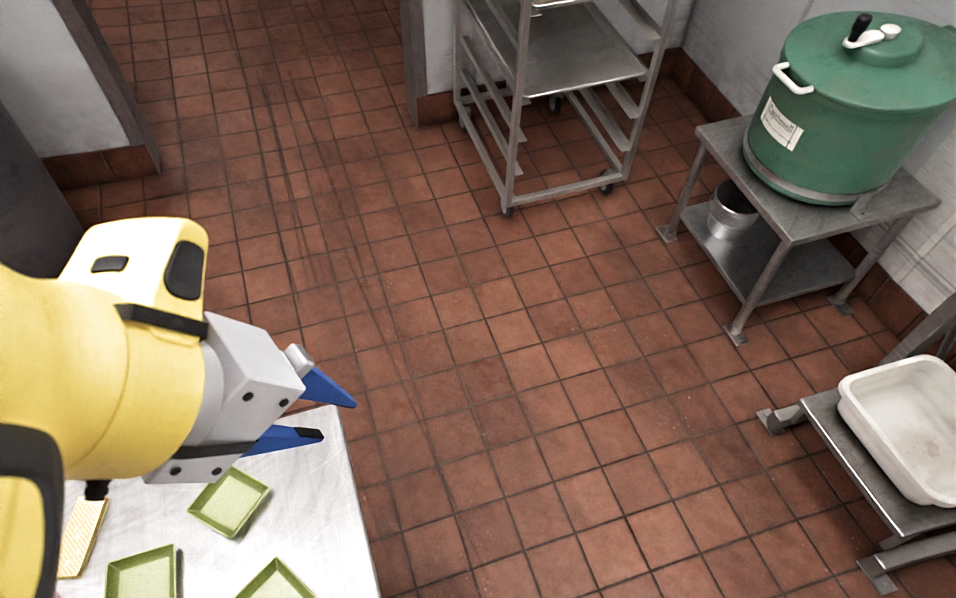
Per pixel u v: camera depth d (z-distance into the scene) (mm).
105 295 295
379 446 2000
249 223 2538
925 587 1816
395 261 2445
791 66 1764
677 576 1801
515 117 2134
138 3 3406
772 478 1976
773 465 2001
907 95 1674
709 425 2074
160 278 311
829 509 1927
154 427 298
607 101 3056
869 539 1881
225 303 2307
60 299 271
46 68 2262
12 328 239
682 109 3032
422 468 1962
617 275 2432
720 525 1887
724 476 1975
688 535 1867
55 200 2252
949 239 2042
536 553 1825
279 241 2487
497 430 2042
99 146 2518
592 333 2273
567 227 2573
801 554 1848
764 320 2325
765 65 2575
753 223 2396
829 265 2284
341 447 1024
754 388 2159
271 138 2837
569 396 2121
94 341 272
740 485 1960
